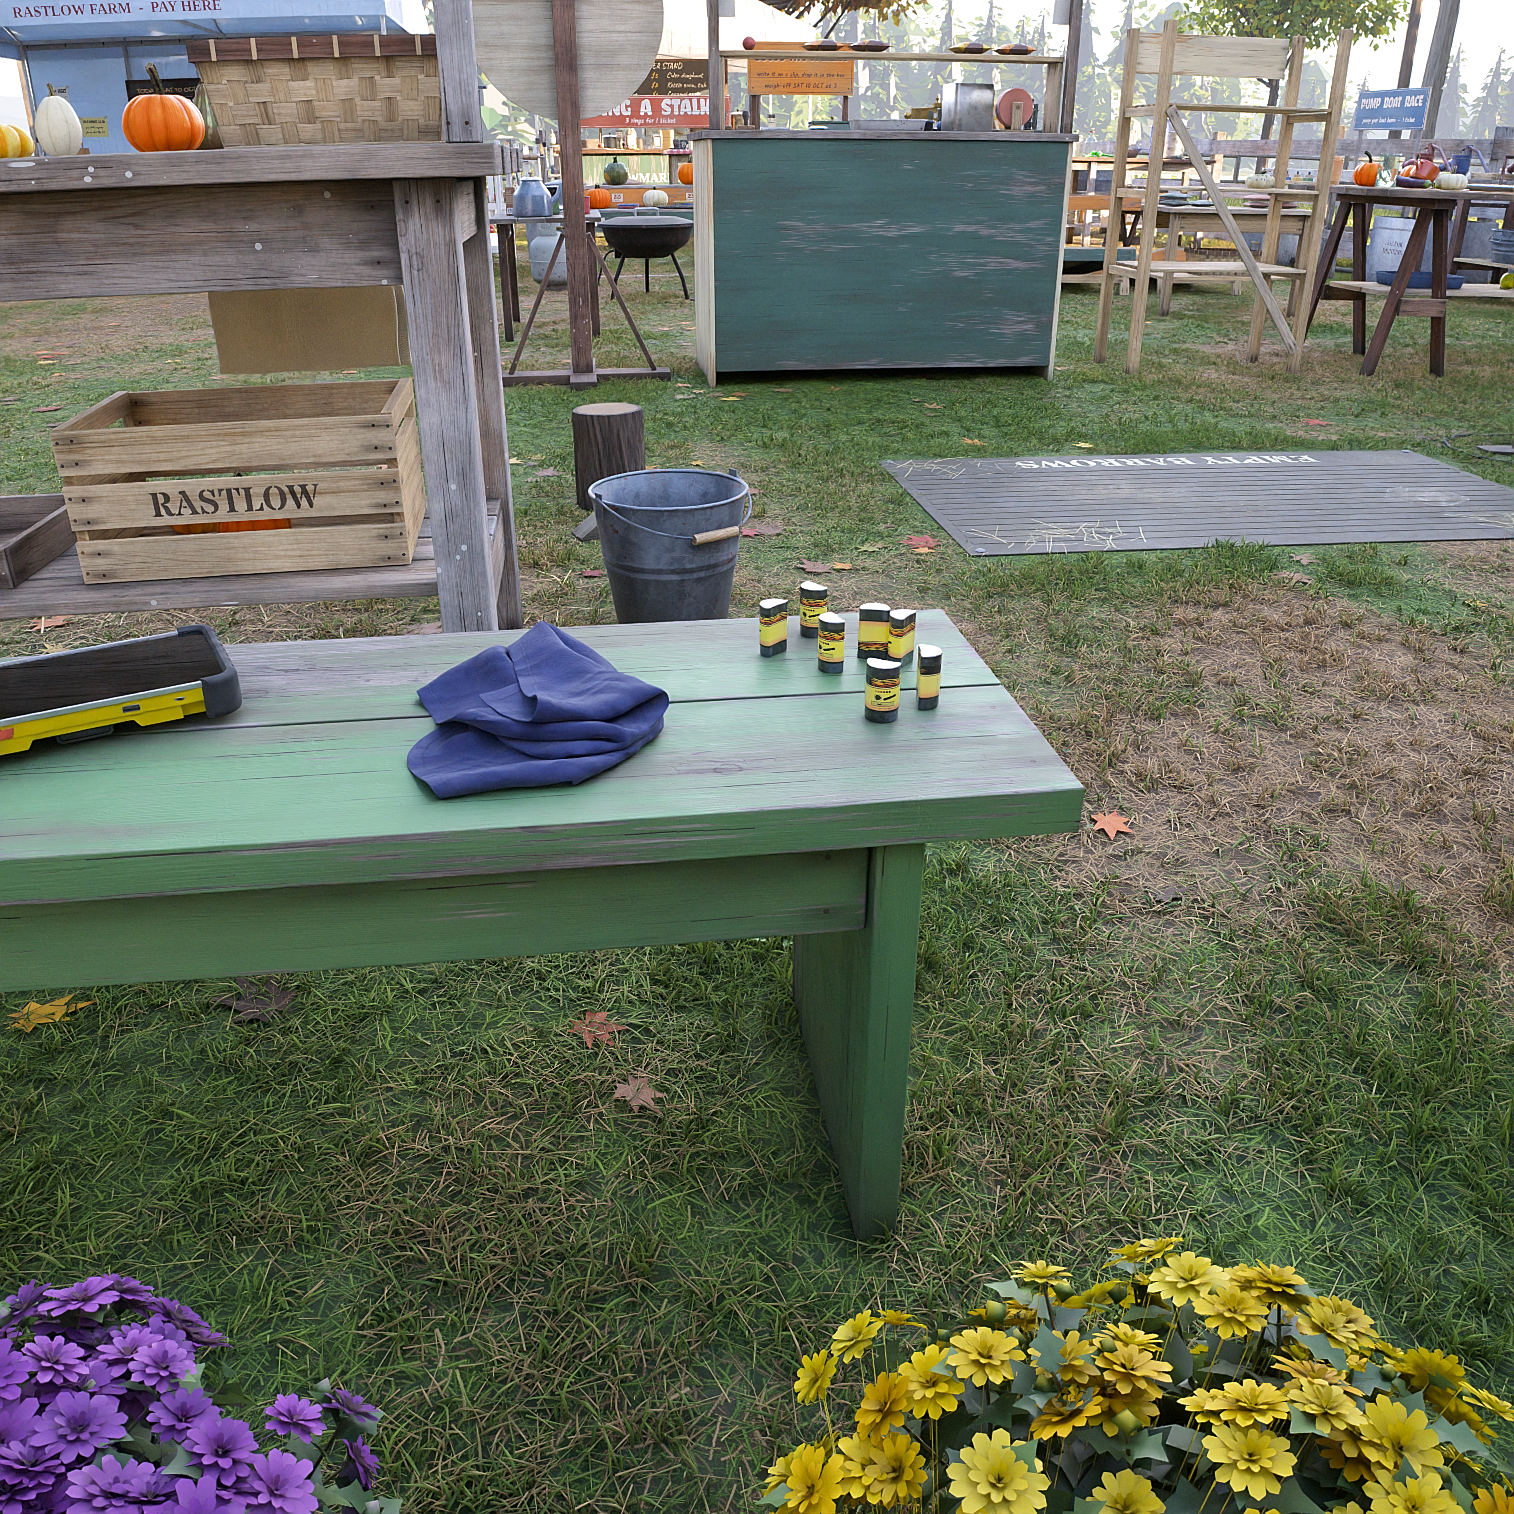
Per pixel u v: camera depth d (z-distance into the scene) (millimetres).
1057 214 4475
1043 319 4644
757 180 4289
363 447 1672
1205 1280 518
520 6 4179
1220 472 3370
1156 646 2154
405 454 1793
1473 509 3042
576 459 2977
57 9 9998
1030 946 1344
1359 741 1808
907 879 831
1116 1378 443
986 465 3427
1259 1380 485
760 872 830
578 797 792
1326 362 5261
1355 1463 420
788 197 4328
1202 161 4527
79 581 1707
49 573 1742
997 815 802
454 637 1054
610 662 1001
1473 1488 538
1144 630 2221
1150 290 8065
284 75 1386
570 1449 820
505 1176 1044
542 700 827
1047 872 1482
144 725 867
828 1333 900
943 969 1283
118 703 851
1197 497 3120
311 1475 510
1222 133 12514
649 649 1026
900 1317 567
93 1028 1219
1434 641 2165
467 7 1293
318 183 1412
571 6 4125
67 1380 456
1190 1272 522
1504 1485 772
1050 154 4376
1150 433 3817
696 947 1322
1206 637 2203
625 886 821
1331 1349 464
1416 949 1321
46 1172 1041
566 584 2447
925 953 1327
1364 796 1664
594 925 832
